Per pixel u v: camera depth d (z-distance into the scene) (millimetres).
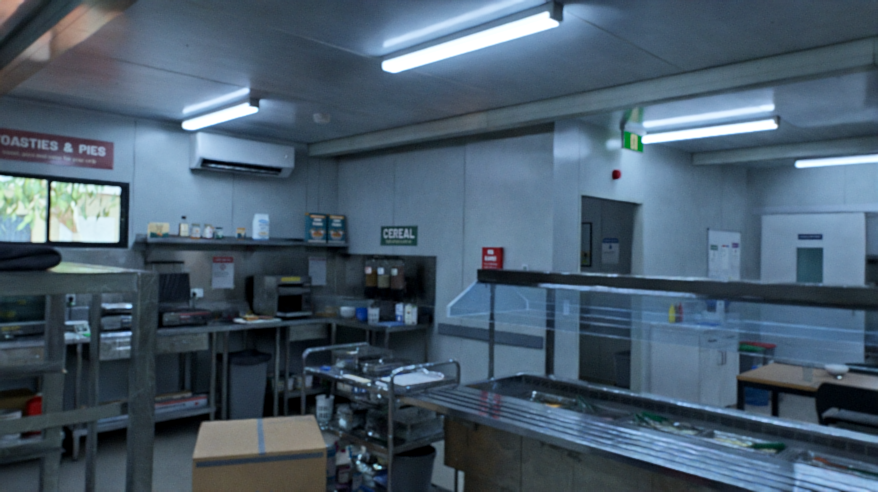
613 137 5641
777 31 3114
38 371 1041
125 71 4075
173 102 4924
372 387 3406
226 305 6064
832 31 3105
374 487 3748
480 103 4731
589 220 7595
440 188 5876
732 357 6331
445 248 5808
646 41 3289
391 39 3332
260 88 4428
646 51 3448
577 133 5222
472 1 2804
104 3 2575
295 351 6641
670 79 3902
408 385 3482
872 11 2849
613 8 2855
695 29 3103
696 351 5815
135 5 2947
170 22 3158
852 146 5773
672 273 6499
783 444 2678
